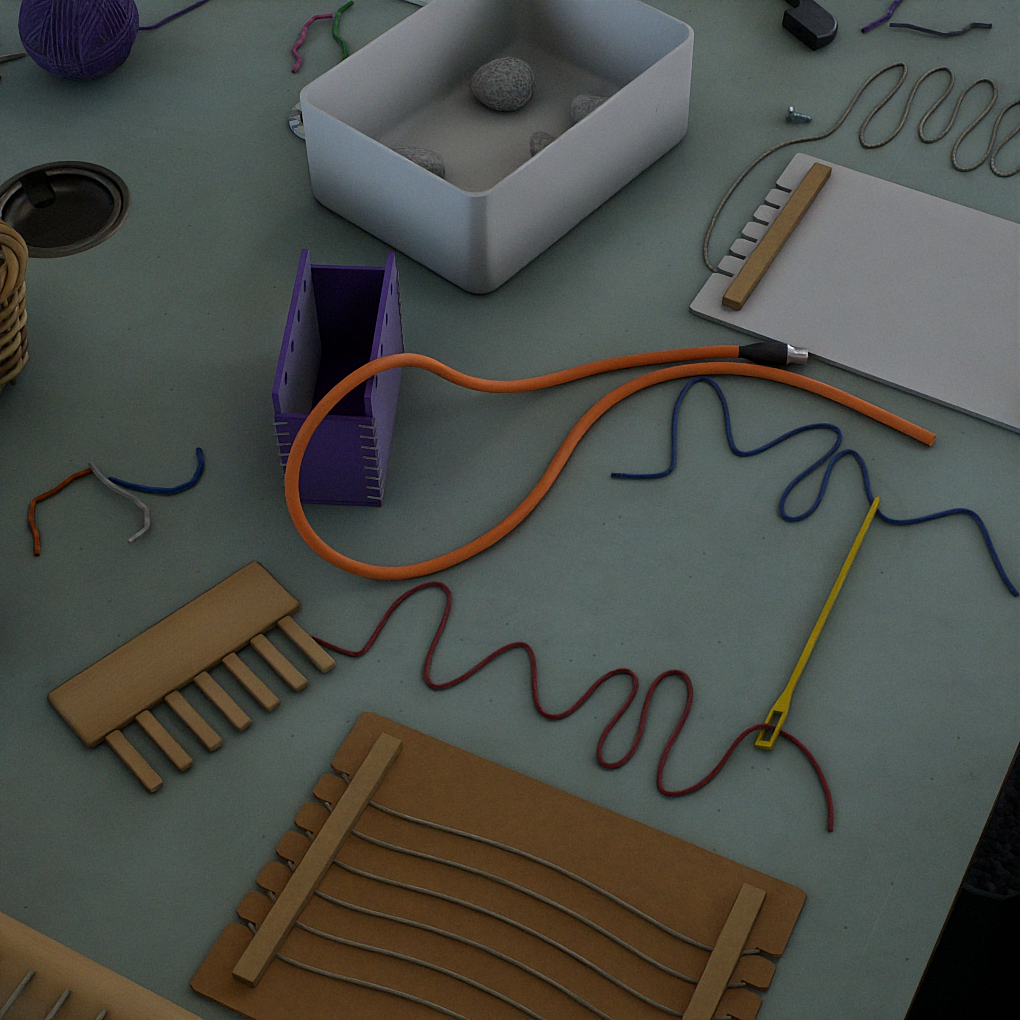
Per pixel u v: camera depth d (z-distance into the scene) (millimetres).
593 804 747
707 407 891
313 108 933
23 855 740
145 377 910
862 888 724
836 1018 689
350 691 788
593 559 832
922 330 917
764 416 886
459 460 871
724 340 920
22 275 852
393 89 1001
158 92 1056
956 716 774
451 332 927
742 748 766
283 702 785
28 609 819
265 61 1073
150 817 750
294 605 811
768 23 1089
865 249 956
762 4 1101
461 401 896
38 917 722
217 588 817
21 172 1012
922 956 705
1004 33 1078
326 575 828
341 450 824
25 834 746
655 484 860
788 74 1057
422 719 778
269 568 832
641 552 834
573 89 1045
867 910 717
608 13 1007
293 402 841
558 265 957
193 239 975
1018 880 1476
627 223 977
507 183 896
